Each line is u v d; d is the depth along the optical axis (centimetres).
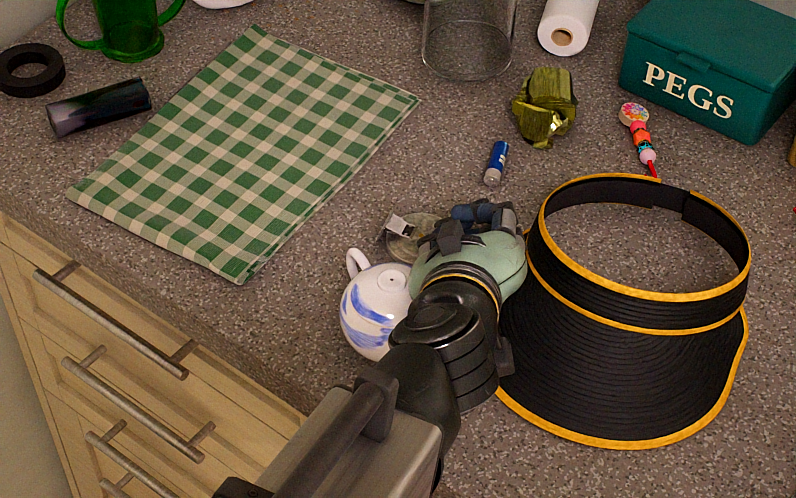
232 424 123.6
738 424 94.6
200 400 125.2
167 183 110.9
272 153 113.7
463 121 117.7
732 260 105.9
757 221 109.0
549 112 113.1
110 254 105.8
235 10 129.1
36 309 139.0
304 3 130.0
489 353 77.4
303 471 57.2
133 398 135.5
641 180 108.0
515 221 94.0
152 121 116.4
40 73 121.8
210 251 104.5
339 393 68.3
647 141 114.2
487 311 81.5
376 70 122.7
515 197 110.8
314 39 126.0
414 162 113.8
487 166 112.2
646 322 93.0
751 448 93.1
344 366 97.9
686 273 104.8
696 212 107.0
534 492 90.3
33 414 163.0
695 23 115.1
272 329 100.4
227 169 112.2
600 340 93.7
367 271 95.9
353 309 94.3
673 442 93.2
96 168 112.3
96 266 108.2
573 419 93.1
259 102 118.5
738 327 97.5
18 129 116.3
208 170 112.1
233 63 122.0
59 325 137.4
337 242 106.9
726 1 117.4
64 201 110.0
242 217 108.1
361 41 125.8
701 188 111.7
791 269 105.2
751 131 114.0
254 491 59.4
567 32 124.2
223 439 127.4
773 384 97.1
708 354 95.3
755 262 105.7
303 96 119.1
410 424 66.9
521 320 97.0
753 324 101.2
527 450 92.7
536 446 93.0
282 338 99.7
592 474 91.4
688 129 117.1
